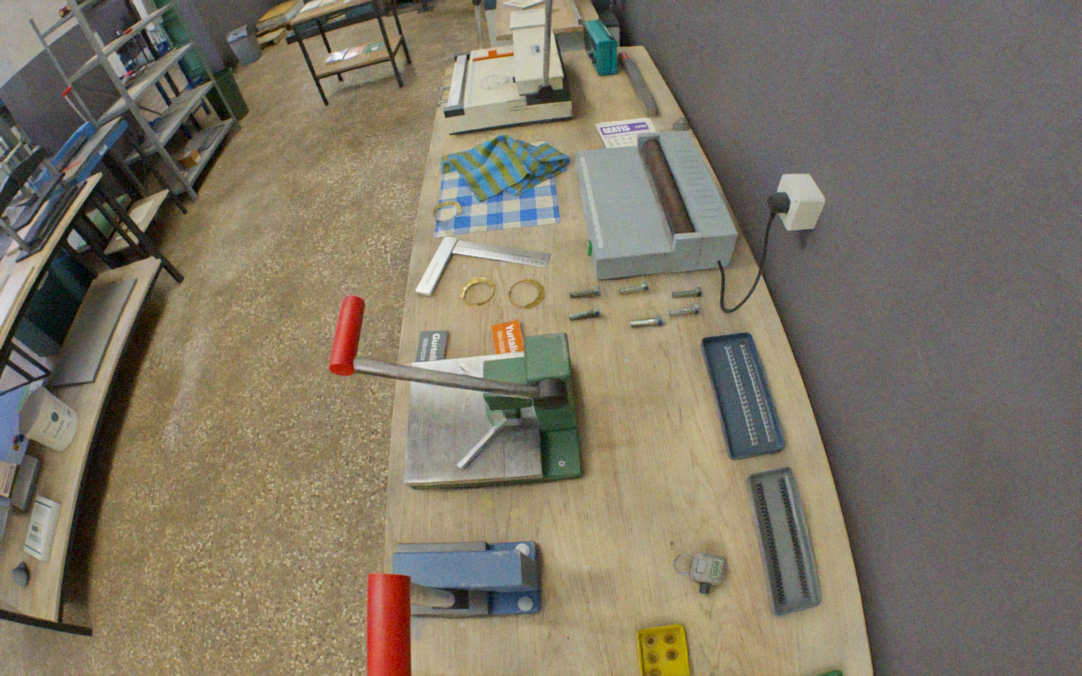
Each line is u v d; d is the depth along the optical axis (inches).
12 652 43.41
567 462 28.09
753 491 26.62
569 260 38.51
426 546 25.41
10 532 50.84
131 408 76.28
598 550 25.99
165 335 86.35
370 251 91.49
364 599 55.26
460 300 37.37
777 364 31.33
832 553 23.70
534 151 45.70
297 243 96.20
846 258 24.91
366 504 63.01
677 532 26.02
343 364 19.14
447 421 29.53
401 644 9.94
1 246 71.25
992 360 13.83
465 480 27.33
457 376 21.53
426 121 117.71
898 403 20.82
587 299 36.14
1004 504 12.67
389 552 26.89
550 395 22.63
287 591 55.98
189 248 102.46
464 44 146.75
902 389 20.44
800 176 27.57
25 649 44.64
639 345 33.44
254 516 62.67
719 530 25.72
